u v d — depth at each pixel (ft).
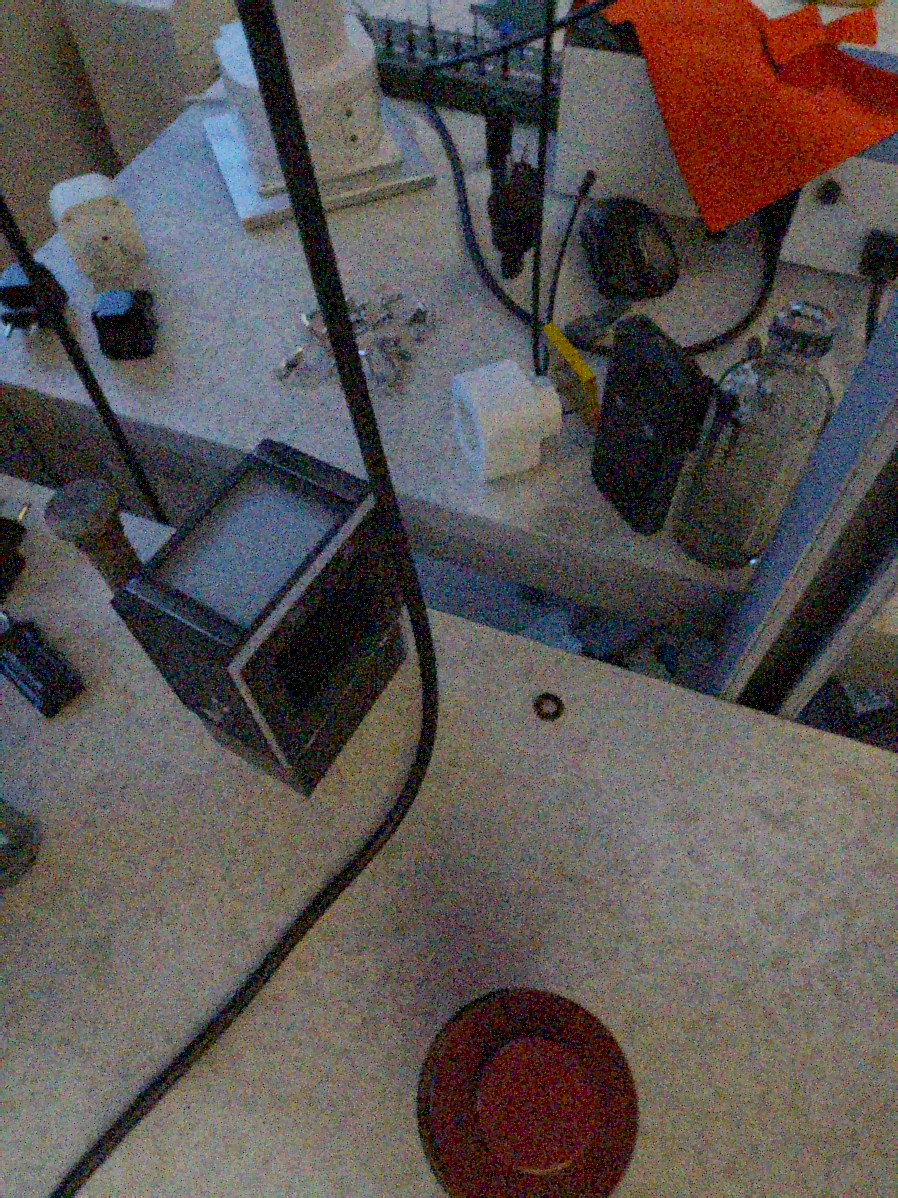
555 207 2.228
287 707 1.087
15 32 5.000
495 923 1.239
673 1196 1.051
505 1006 0.735
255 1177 1.072
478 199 2.256
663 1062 1.134
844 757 1.367
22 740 1.416
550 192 2.267
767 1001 1.172
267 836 1.318
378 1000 1.185
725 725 1.403
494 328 1.965
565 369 1.669
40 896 1.273
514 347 1.927
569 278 2.061
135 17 4.737
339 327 0.743
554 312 1.992
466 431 1.710
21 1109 1.118
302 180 0.630
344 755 1.390
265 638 0.958
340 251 2.143
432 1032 1.161
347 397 0.814
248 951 1.224
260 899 1.265
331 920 1.246
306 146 0.617
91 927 1.247
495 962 1.209
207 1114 1.112
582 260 2.100
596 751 1.383
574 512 1.659
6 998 1.195
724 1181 1.058
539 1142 0.652
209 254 2.150
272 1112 1.112
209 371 1.907
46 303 1.267
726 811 1.323
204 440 1.796
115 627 1.536
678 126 1.888
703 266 2.077
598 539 1.621
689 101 1.856
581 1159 0.671
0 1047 1.160
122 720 1.433
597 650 3.344
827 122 1.832
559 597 3.600
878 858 1.277
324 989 1.194
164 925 1.247
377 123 2.255
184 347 1.954
